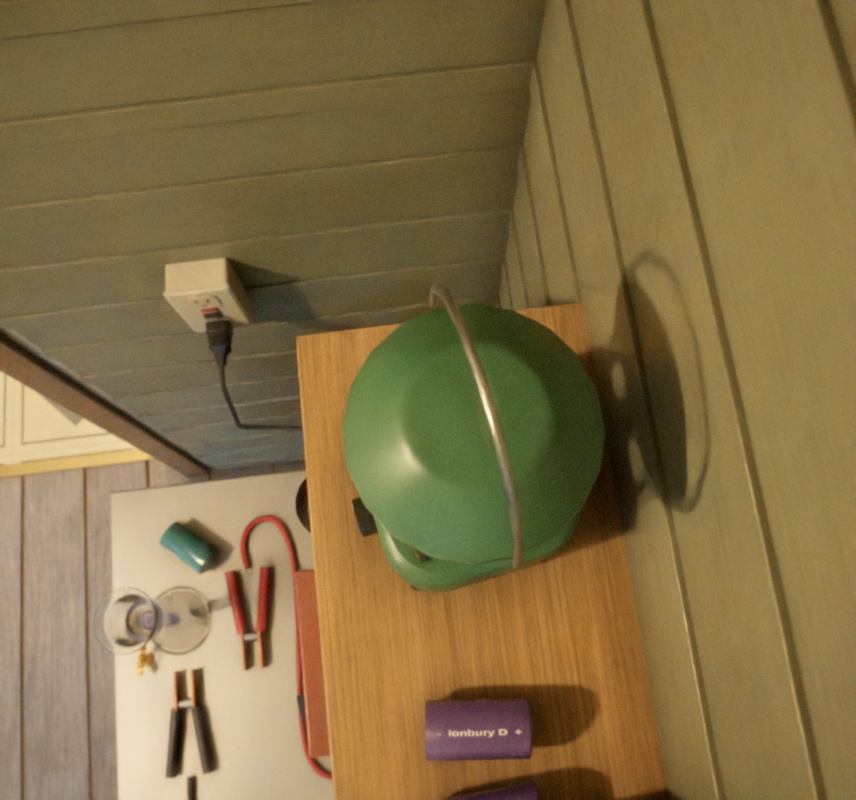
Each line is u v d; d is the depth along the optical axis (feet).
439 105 2.119
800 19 0.704
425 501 1.050
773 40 0.758
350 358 1.781
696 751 1.285
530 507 1.055
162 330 3.350
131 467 6.043
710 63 0.941
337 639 1.627
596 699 1.596
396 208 2.619
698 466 1.160
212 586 3.095
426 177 2.458
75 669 5.665
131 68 1.831
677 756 1.446
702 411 1.117
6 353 3.292
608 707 1.592
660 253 1.217
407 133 2.223
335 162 2.317
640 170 1.264
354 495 1.702
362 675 1.608
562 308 1.810
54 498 5.982
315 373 1.772
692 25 0.980
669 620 1.361
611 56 1.343
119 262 2.704
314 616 2.660
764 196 0.846
